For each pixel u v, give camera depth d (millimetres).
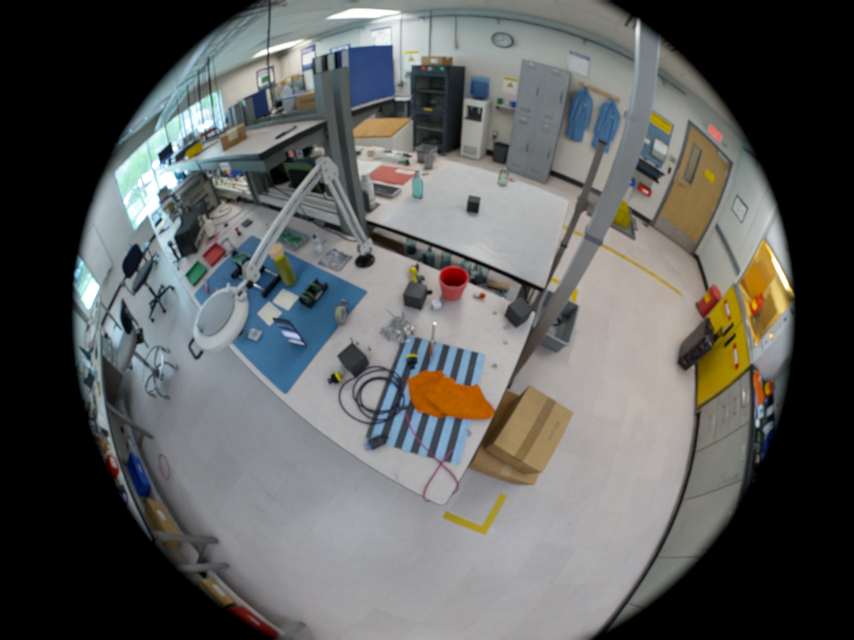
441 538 1126
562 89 2027
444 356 889
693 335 1602
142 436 949
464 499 1269
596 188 3193
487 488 1305
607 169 2859
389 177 1573
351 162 996
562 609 637
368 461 691
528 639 454
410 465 691
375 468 680
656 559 602
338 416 763
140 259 1511
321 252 1168
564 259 2368
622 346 1836
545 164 3000
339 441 719
